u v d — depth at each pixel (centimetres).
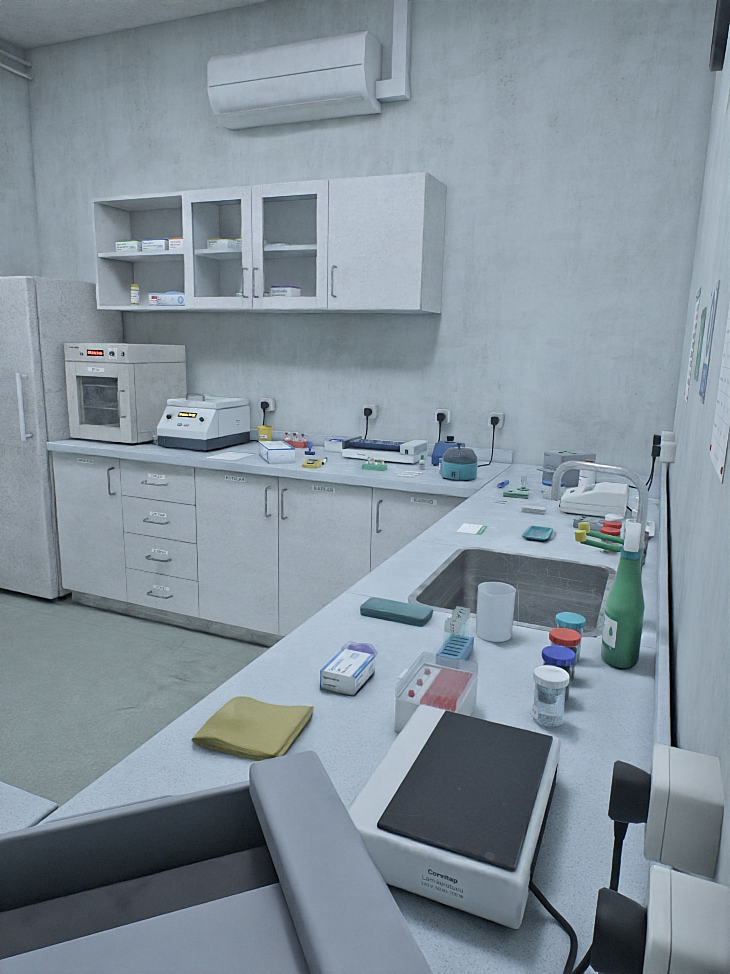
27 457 349.1
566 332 296.0
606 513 215.9
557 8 274.3
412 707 92.8
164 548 328.4
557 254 291.5
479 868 62.6
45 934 43.1
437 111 300.4
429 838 65.4
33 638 324.5
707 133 261.8
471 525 204.3
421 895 65.4
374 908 38.4
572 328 294.7
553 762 79.0
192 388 381.1
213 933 40.0
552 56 278.2
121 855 50.8
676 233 272.3
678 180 268.6
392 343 328.9
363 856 42.3
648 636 128.5
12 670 293.1
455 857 63.8
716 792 47.3
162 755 88.2
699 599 81.4
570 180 284.1
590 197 282.3
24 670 293.4
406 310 294.5
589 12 270.1
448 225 307.7
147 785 82.2
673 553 159.0
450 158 301.9
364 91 295.7
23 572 366.7
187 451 325.9
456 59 293.2
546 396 304.4
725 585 59.0
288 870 41.3
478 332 311.3
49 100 383.6
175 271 370.0
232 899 42.5
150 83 355.6
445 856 64.0
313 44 297.9
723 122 155.9
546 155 286.0
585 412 299.0
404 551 177.3
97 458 334.9
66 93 378.0
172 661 304.8
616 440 296.0
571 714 100.5
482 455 318.4
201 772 84.9
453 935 62.4
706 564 77.8
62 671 293.3
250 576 310.8
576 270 289.7
